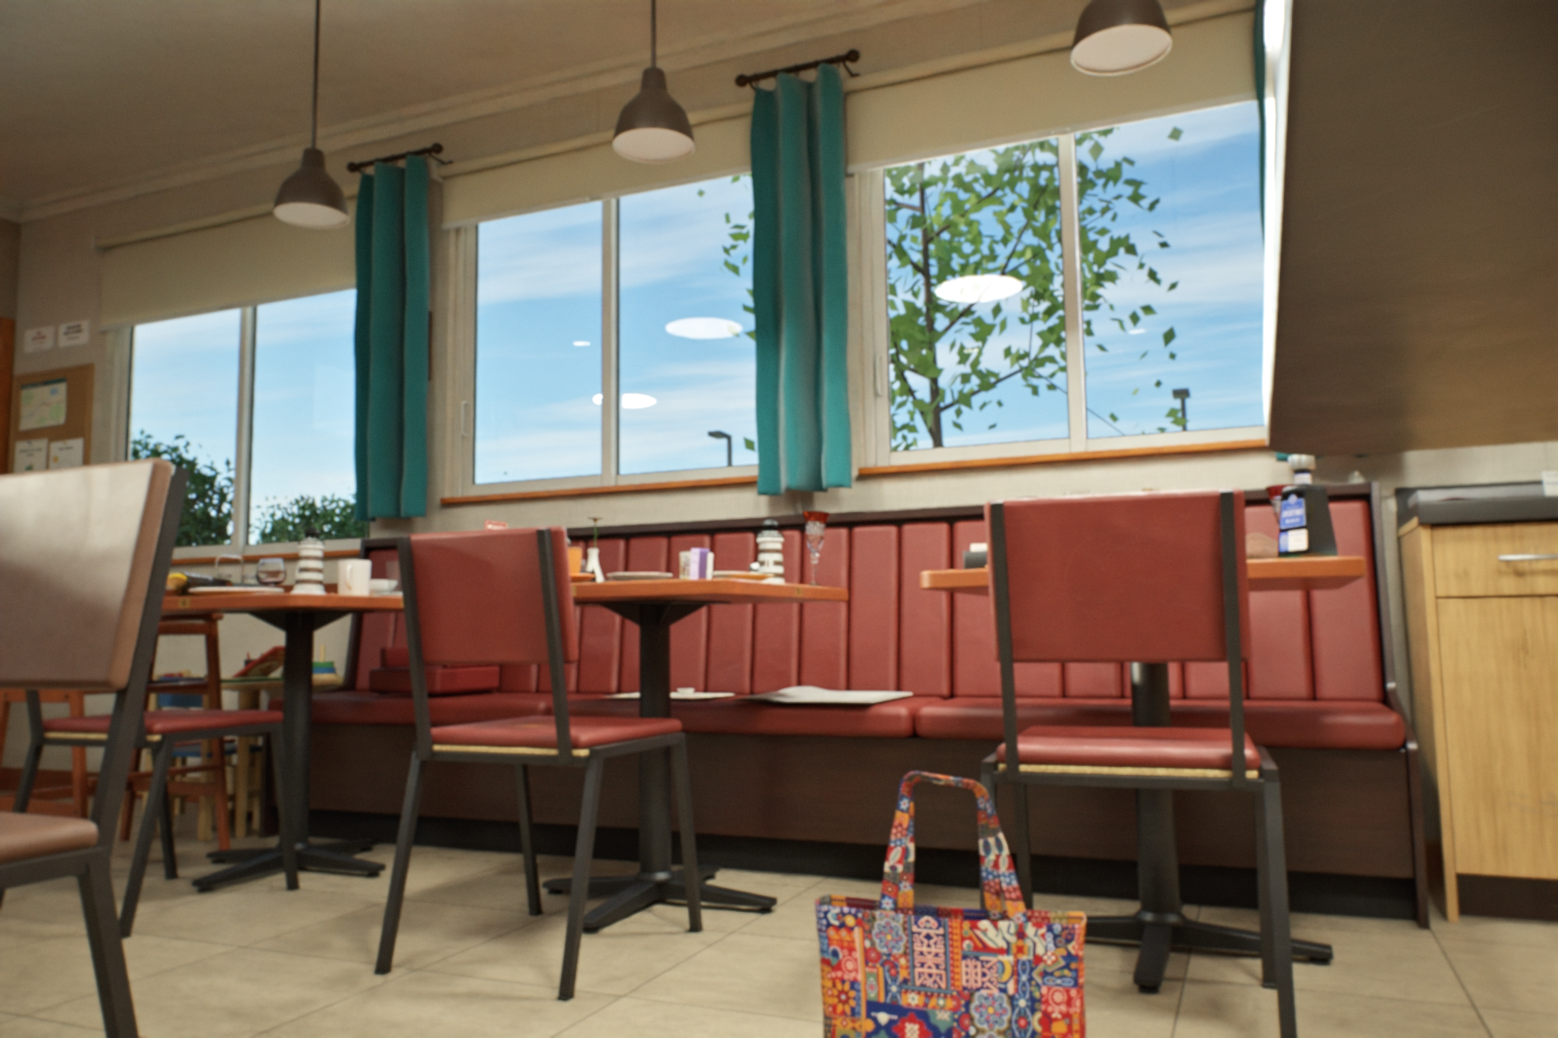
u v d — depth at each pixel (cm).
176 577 309.9
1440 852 248.8
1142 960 204.8
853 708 289.4
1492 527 246.8
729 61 382.0
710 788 306.6
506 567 214.1
